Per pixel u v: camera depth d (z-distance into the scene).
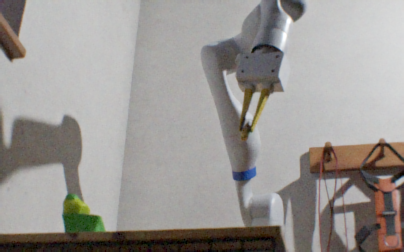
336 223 2.044
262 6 1.563
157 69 2.450
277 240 1.230
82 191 1.929
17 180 1.548
